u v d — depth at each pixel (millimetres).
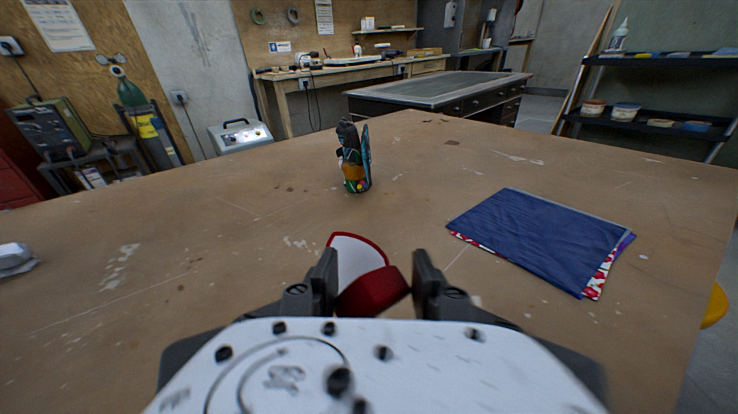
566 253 333
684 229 365
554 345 89
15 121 1286
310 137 845
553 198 452
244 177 611
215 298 315
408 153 672
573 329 255
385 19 2770
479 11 3337
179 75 1986
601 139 2118
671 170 508
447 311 95
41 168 1392
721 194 430
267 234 417
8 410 226
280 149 764
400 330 74
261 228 432
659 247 339
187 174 649
